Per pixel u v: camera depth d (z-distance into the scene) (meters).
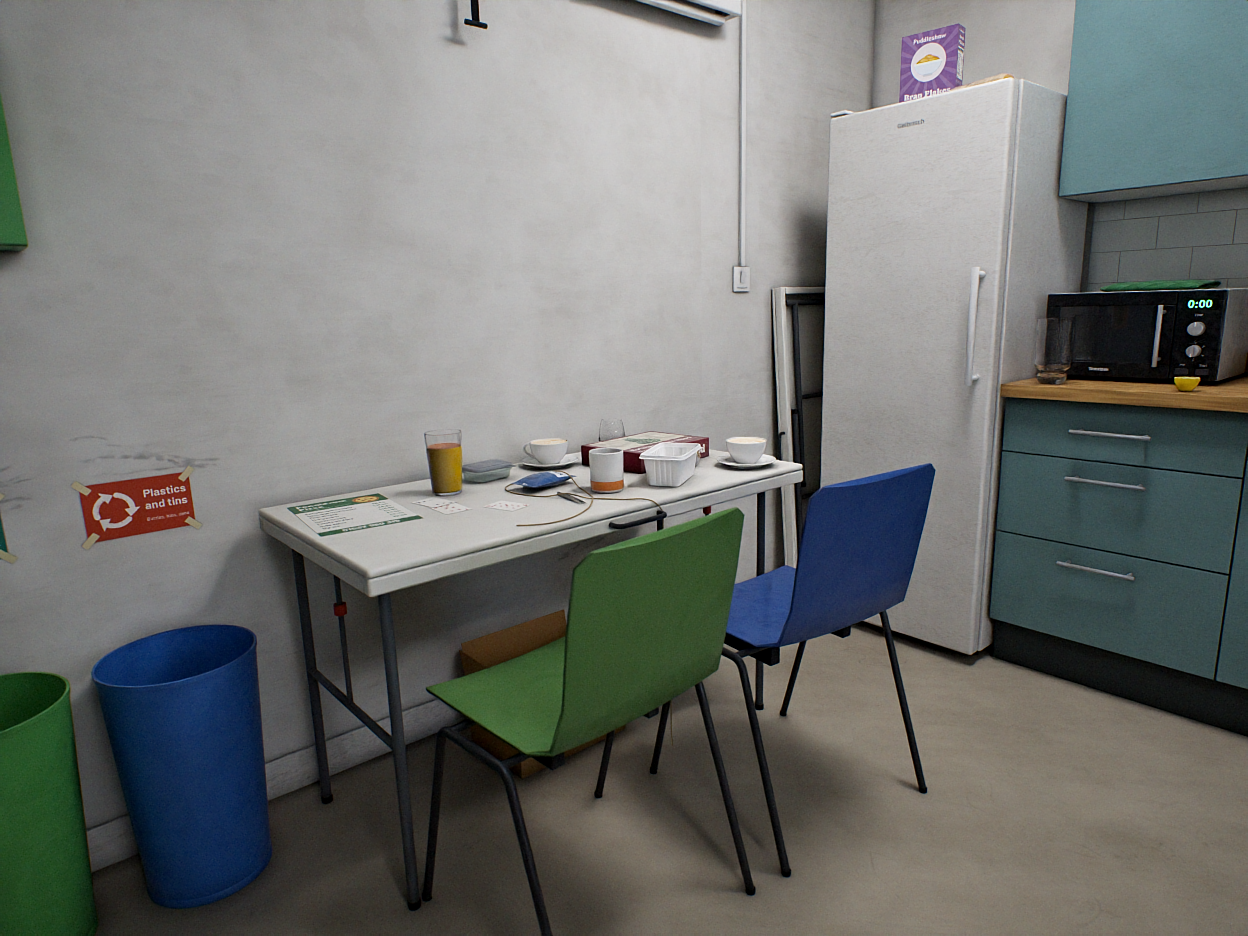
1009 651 2.540
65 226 1.511
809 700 2.337
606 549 1.150
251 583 1.834
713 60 2.556
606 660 1.229
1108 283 2.617
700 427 2.765
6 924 1.360
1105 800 1.839
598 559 1.140
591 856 1.699
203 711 1.509
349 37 1.804
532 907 1.559
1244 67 2.032
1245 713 2.079
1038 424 2.312
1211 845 1.680
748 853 1.695
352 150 1.844
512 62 2.084
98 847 1.691
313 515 1.702
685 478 1.922
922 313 2.444
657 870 1.652
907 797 1.870
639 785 1.946
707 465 2.116
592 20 2.229
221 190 1.677
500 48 2.055
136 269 1.597
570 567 2.465
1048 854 1.667
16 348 1.489
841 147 2.563
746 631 1.722
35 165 1.469
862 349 2.623
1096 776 1.931
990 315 2.288
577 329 2.350
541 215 2.210
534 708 1.426
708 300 2.700
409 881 1.547
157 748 1.489
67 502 1.576
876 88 3.129
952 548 2.493
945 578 2.528
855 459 2.712
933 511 2.522
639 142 2.403
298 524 1.635
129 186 1.569
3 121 1.324
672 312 2.596
